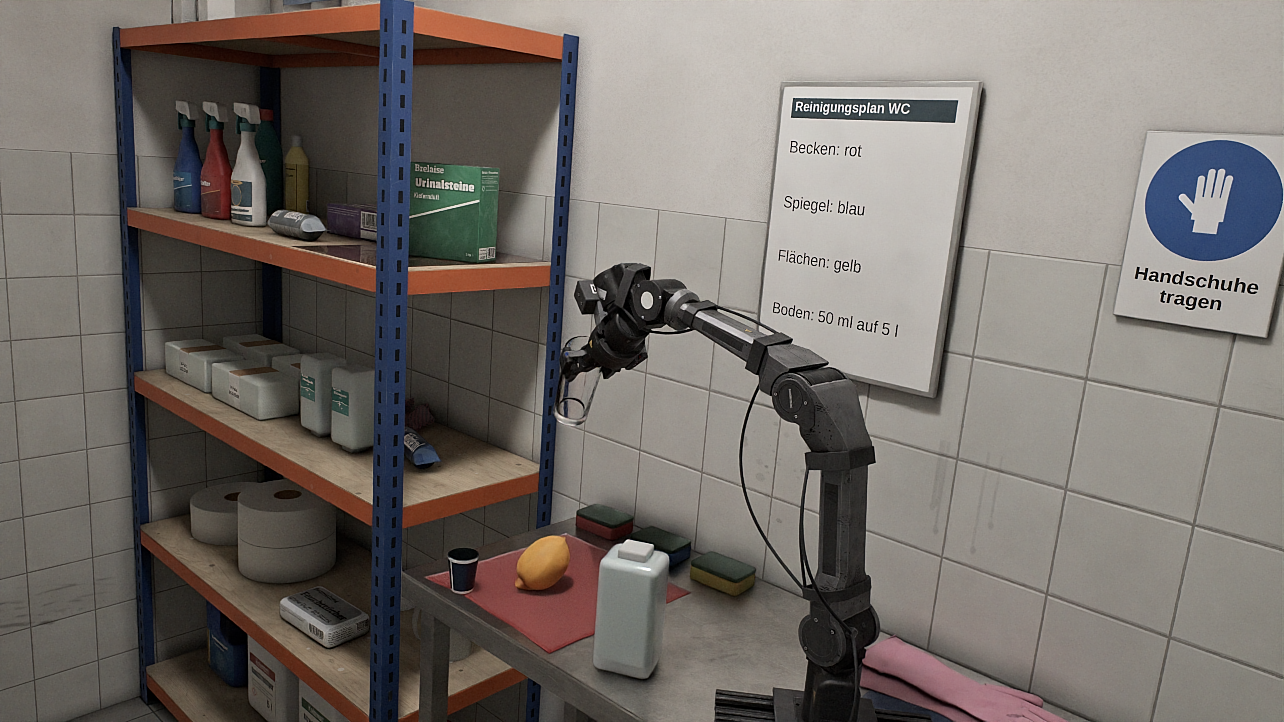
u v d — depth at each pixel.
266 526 2.189
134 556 2.522
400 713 1.753
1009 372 1.252
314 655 1.927
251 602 2.124
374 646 1.687
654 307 1.243
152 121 2.339
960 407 1.304
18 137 2.136
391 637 1.681
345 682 1.839
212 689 2.498
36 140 2.163
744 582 1.517
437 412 2.170
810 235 1.422
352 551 2.427
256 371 2.159
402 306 1.559
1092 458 1.192
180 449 2.556
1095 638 1.213
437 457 1.839
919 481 1.359
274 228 1.935
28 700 2.394
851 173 1.363
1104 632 1.205
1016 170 1.218
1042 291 1.212
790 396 1.077
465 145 1.993
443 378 2.139
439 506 1.707
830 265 1.403
